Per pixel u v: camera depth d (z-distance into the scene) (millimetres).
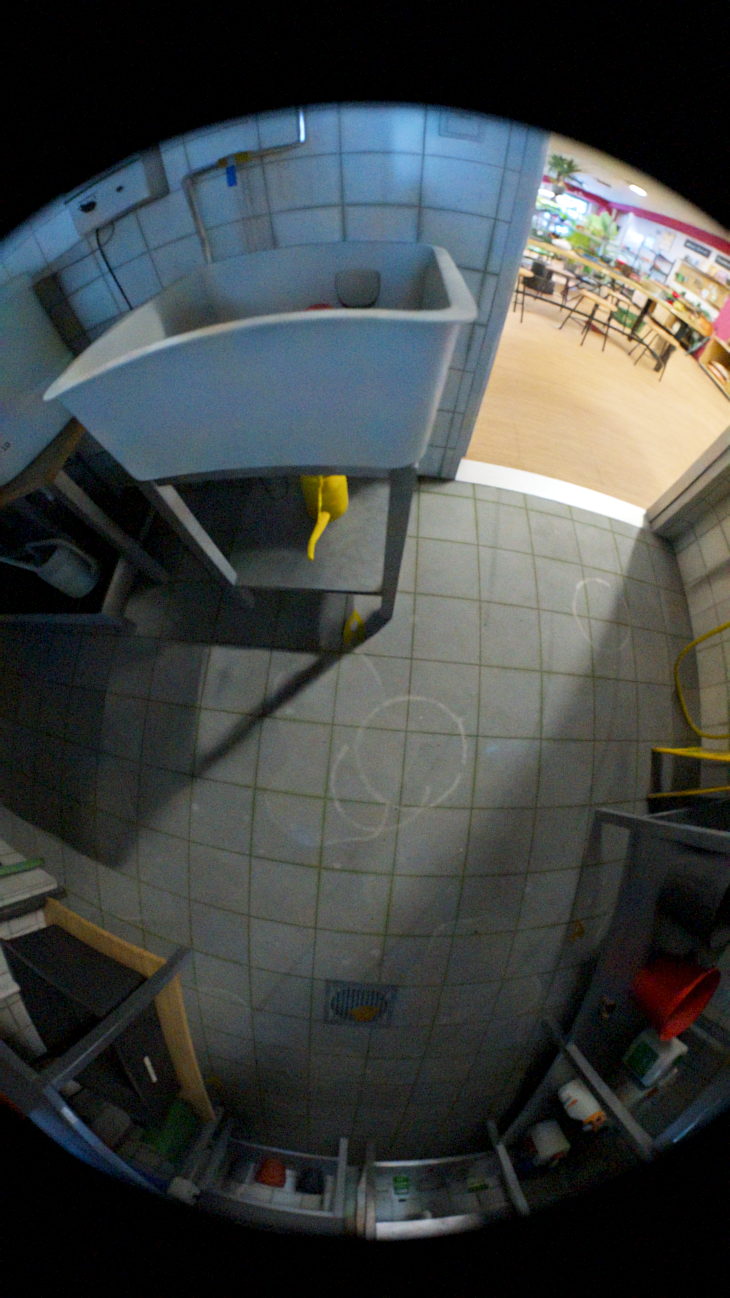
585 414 1215
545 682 923
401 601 974
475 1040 660
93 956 566
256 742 891
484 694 917
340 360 232
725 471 587
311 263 342
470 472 1083
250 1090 571
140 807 844
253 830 839
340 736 895
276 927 776
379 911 791
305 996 719
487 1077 596
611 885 780
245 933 768
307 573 820
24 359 220
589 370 1356
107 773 863
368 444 350
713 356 1538
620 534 1044
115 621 831
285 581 816
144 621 969
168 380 231
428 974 739
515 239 238
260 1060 631
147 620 969
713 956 440
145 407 261
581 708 905
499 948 753
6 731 880
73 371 206
